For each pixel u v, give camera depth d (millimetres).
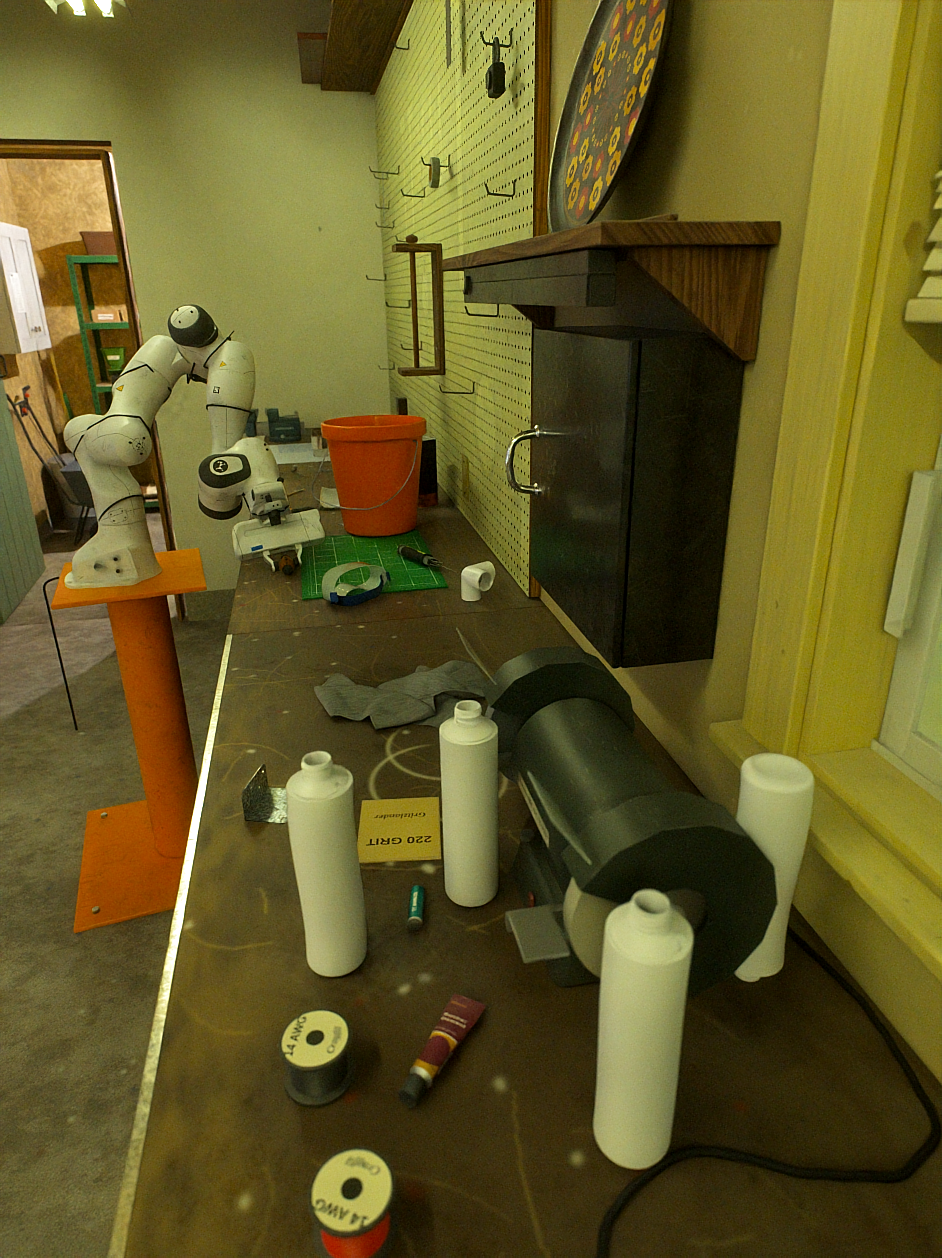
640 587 867
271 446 3292
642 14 909
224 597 3966
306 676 1298
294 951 754
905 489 669
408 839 902
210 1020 683
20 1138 1533
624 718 860
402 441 1934
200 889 834
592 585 936
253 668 1329
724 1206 538
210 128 3241
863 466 653
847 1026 668
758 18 726
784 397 710
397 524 2018
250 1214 538
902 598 678
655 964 487
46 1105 1595
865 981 703
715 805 610
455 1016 670
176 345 1948
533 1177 558
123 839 2356
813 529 687
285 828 928
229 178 3318
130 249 3338
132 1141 585
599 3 1018
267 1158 573
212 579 3920
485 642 1414
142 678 2060
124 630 2010
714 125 816
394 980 720
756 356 780
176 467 3694
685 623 895
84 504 5043
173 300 3440
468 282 1231
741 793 650
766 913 614
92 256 5267
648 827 569
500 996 702
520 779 769
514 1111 603
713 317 755
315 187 3394
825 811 701
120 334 5823
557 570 1067
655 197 959
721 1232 524
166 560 2124
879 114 567
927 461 663
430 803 965
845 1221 529
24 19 2995
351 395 3737
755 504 806
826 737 751
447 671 1271
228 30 3135
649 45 876
